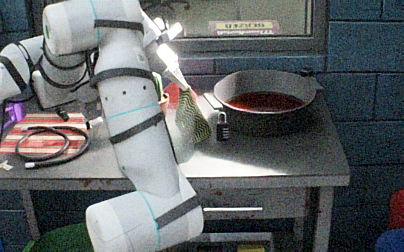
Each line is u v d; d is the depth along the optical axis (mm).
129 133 1041
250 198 1710
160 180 1054
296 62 2104
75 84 1323
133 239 1012
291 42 2141
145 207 1035
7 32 2068
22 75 1338
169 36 1648
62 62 1181
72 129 1891
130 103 1043
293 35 2150
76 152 1744
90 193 2392
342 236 2479
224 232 2473
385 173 2322
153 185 1055
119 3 1072
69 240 2346
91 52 1128
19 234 2512
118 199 1049
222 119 1888
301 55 2103
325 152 1722
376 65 2100
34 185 1659
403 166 2306
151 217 1030
